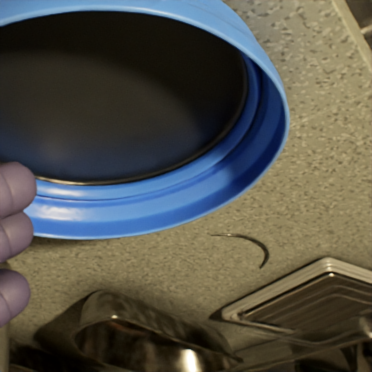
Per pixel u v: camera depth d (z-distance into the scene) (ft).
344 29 0.984
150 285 1.731
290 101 1.120
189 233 1.499
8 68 0.958
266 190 1.370
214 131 1.155
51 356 2.086
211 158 1.187
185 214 1.227
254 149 1.124
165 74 1.004
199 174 1.225
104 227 1.249
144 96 1.040
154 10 0.766
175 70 1.000
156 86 1.024
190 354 2.114
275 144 1.058
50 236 1.209
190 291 1.796
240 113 1.113
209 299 1.861
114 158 1.186
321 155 1.277
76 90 1.007
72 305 1.791
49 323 1.888
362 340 2.028
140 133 1.125
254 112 1.068
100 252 1.534
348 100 1.138
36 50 0.933
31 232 0.642
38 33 0.908
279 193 1.386
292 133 1.202
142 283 1.714
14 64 0.952
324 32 0.985
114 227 1.250
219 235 1.517
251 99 1.053
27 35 0.909
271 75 0.885
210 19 0.808
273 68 0.900
